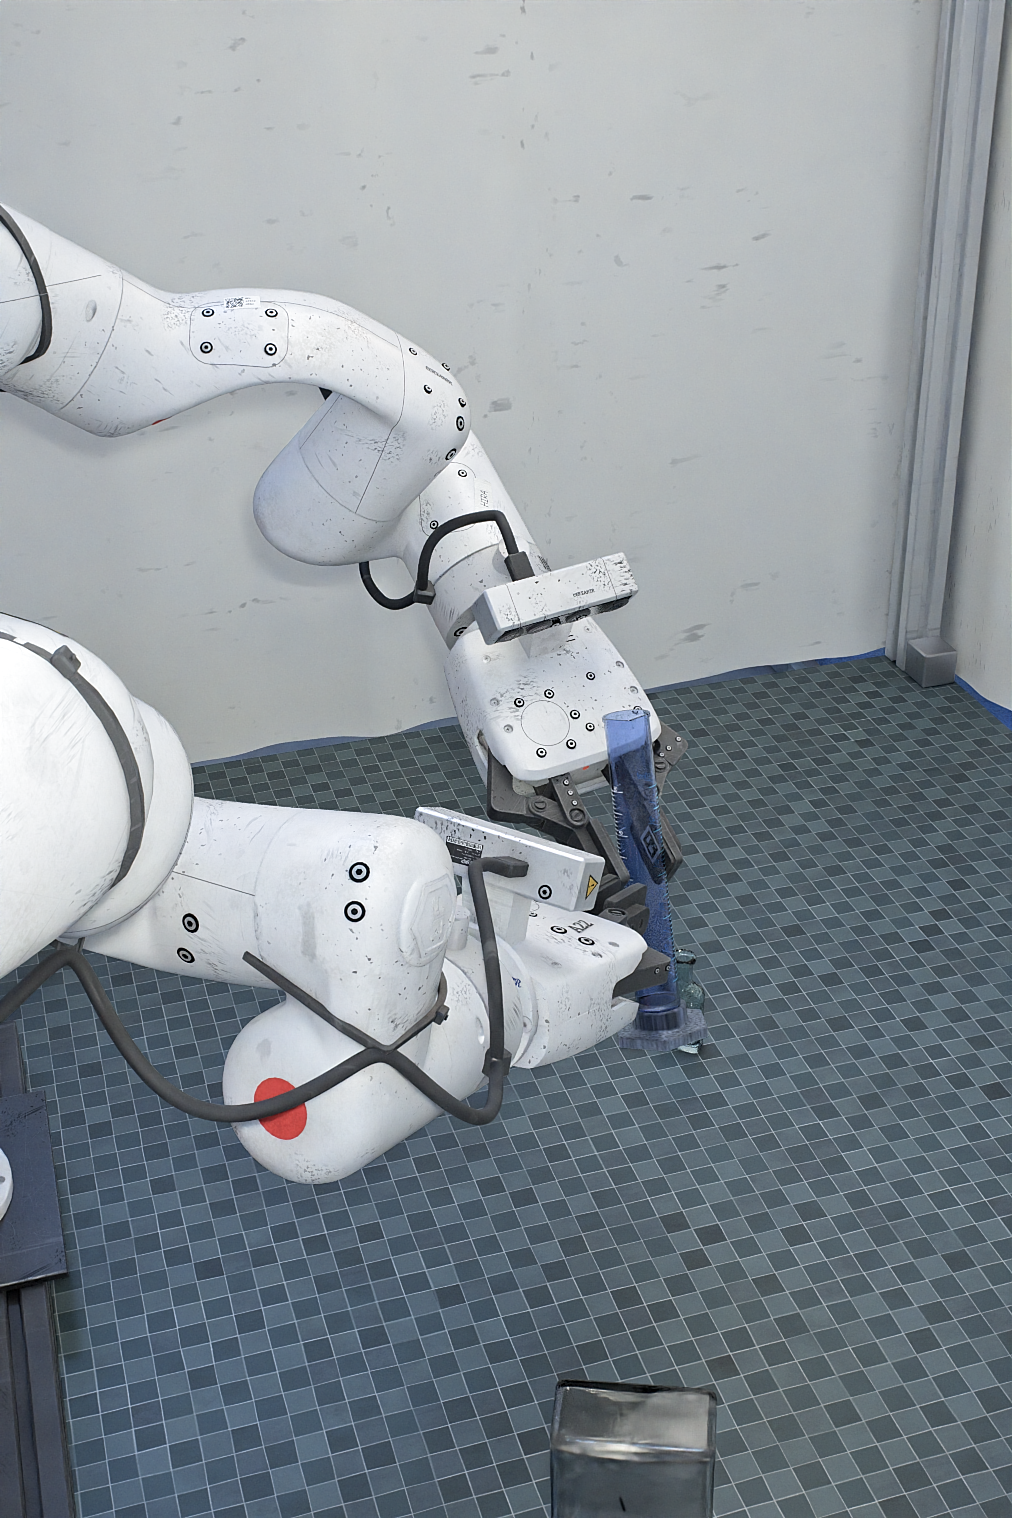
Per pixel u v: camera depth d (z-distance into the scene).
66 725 0.473
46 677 0.473
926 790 1.676
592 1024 0.872
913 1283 1.155
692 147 1.615
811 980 1.432
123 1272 1.181
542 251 1.625
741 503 1.803
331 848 0.714
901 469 1.811
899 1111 1.296
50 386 0.945
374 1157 0.749
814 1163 1.252
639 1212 1.216
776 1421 1.065
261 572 1.693
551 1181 1.244
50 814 0.469
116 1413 1.082
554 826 1.029
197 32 1.458
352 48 1.488
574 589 1.018
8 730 0.458
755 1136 1.278
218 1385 1.099
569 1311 1.142
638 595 1.808
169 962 0.760
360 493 1.034
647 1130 1.286
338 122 1.510
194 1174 1.258
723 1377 1.094
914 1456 1.042
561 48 1.550
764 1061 1.348
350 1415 1.077
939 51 1.617
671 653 1.854
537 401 1.687
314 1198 1.235
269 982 0.740
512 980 0.829
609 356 1.686
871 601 1.893
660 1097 1.316
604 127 1.585
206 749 1.752
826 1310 1.138
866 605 1.892
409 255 1.590
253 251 1.551
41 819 0.467
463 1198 1.231
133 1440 1.065
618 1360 1.108
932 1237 1.190
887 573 1.888
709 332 1.703
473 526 1.075
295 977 0.723
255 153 1.513
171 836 0.604
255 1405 1.085
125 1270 1.182
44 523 1.614
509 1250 1.189
